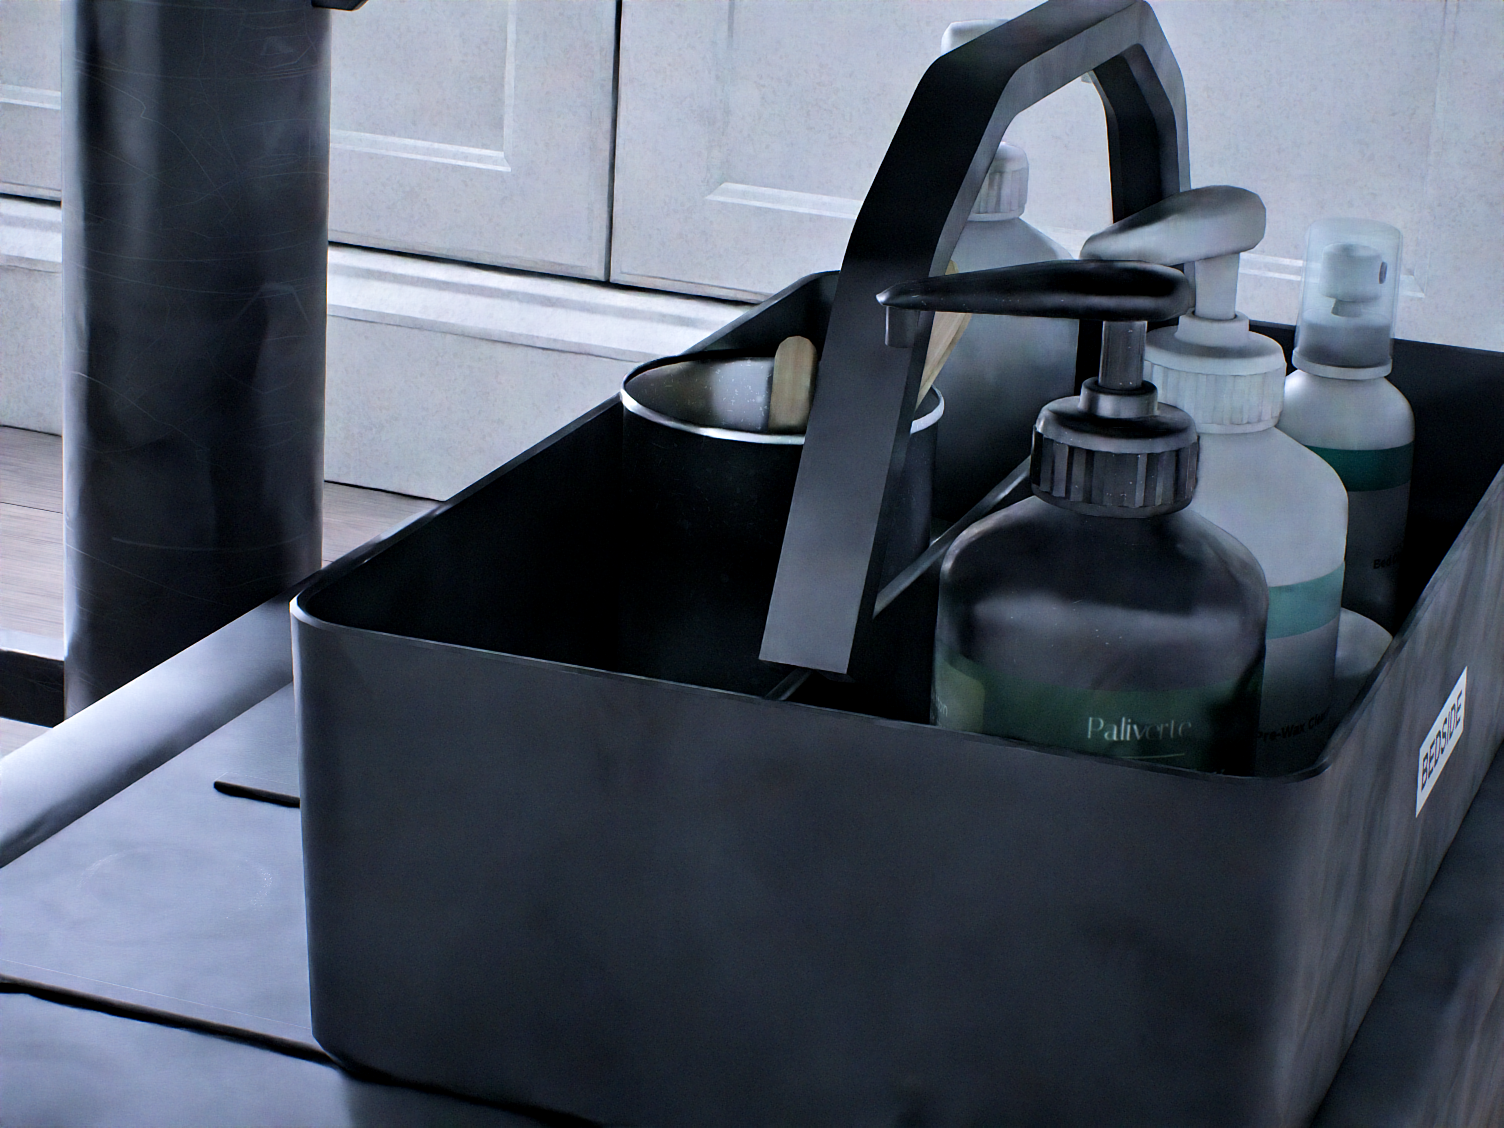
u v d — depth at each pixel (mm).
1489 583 863
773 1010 711
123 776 906
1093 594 687
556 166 1918
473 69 1928
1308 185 1784
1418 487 983
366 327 1963
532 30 1901
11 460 2005
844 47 1851
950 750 680
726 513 820
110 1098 746
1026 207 1839
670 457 824
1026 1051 695
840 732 687
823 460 721
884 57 1844
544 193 1924
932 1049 702
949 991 696
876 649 753
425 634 794
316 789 734
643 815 707
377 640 716
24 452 2021
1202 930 674
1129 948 680
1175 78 901
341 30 1950
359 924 738
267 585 1094
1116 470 693
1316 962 706
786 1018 711
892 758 685
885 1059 706
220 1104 746
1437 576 782
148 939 820
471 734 715
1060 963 686
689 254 1904
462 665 711
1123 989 683
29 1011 782
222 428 1071
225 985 799
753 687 831
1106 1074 690
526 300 1935
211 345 1062
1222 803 665
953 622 706
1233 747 705
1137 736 692
